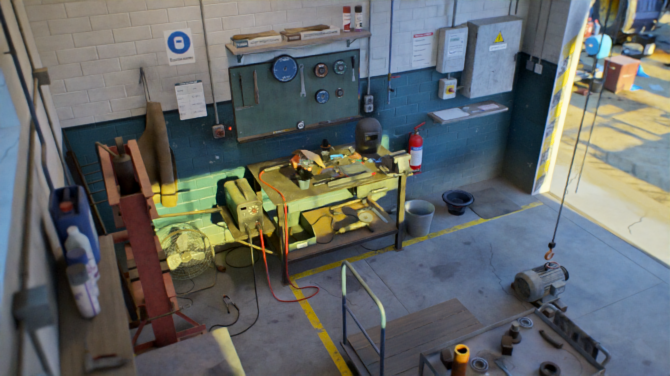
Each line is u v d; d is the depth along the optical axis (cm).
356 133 474.1
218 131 435.4
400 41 476.2
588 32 818.8
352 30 441.4
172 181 431.3
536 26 515.4
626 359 382.0
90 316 189.1
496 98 557.8
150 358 271.7
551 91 518.7
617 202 564.0
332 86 464.5
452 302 406.2
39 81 293.4
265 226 433.9
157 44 389.6
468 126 559.6
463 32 486.9
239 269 474.8
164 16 382.7
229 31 407.4
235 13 403.1
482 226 528.4
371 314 424.2
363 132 467.1
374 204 519.9
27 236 162.1
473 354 280.9
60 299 197.9
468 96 520.6
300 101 457.9
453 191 554.8
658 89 854.7
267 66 430.5
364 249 498.1
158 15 380.7
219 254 494.1
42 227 204.6
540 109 537.3
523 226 527.6
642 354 385.8
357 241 468.9
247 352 391.7
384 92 494.1
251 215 422.7
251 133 452.2
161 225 459.7
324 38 420.6
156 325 309.8
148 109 402.8
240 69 422.0
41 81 293.8
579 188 590.0
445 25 488.7
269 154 472.7
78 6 357.0
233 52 391.8
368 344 370.8
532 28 522.4
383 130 514.2
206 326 414.9
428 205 517.8
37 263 178.4
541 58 520.5
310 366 379.8
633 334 402.6
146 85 394.8
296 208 513.2
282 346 396.3
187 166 444.4
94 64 377.8
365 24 453.6
